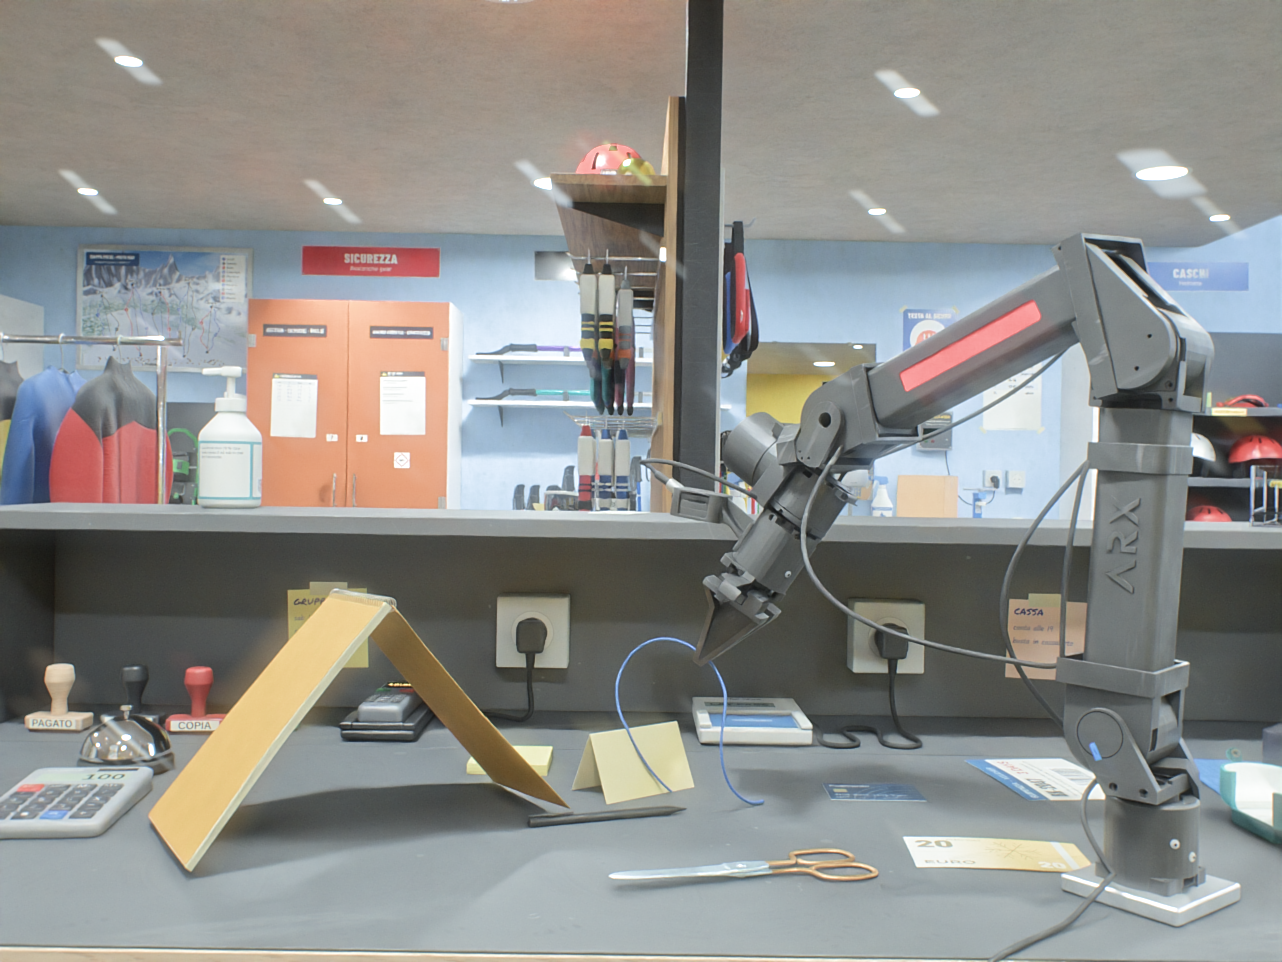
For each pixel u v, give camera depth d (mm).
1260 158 4369
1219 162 4433
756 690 1433
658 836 942
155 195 5274
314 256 6005
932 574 1434
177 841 865
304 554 1428
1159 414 796
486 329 6019
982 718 1427
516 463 6025
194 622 1428
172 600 1427
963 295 6036
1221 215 5301
